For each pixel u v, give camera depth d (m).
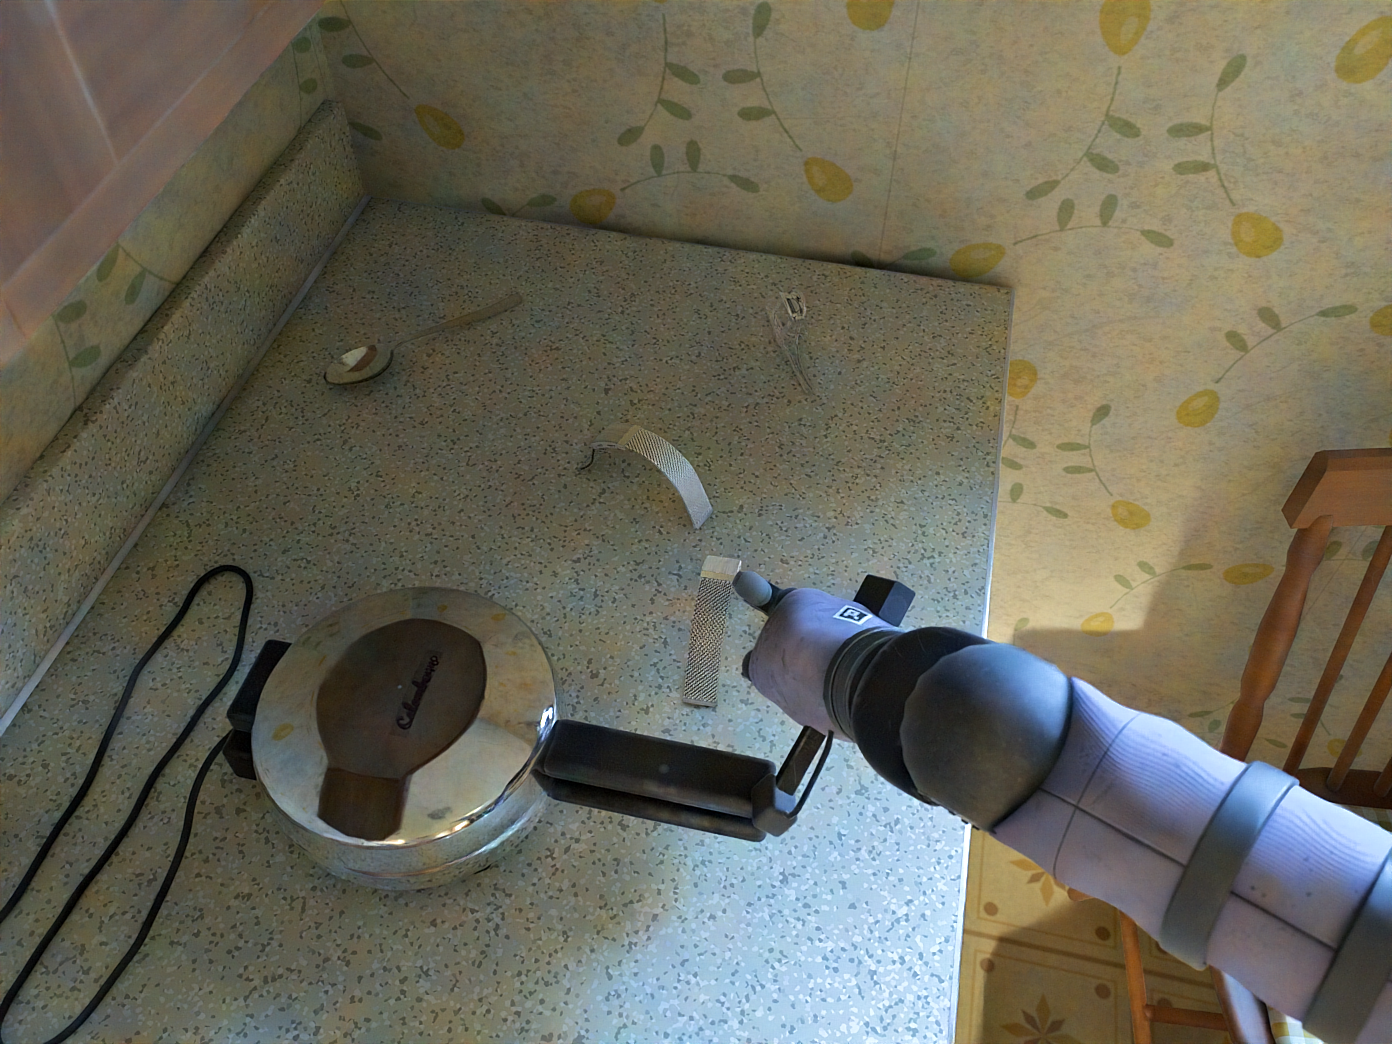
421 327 1.019
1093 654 1.468
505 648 0.691
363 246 1.090
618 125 1.048
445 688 0.666
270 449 0.926
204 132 0.386
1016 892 1.652
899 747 0.516
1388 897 0.384
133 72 0.332
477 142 1.095
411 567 0.853
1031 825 0.452
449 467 0.915
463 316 1.017
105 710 0.776
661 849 0.717
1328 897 0.390
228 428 0.940
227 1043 0.645
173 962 0.672
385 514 0.884
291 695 0.669
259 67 0.410
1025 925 1.622
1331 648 1.363
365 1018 0.653
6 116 0.289
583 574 0.850
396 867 0.637
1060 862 0.445
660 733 0.767
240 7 0.376
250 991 0.662
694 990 0.664
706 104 1.014
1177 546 1.293
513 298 1.040
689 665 0.769
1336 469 0.987
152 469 0.877
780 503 0.894
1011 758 0.455
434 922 0.687
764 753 0.759
